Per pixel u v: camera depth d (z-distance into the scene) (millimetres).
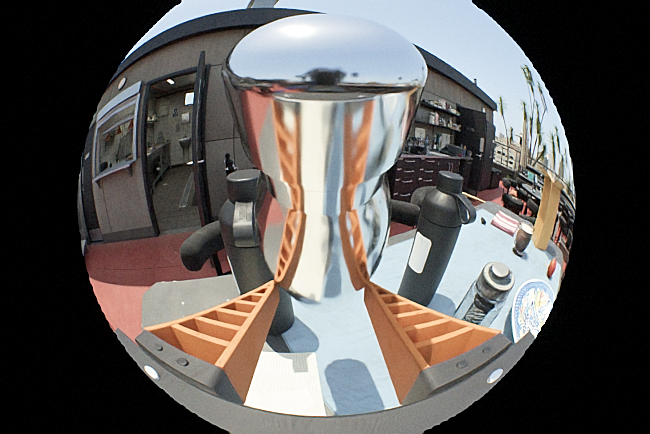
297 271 82
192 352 55
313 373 272
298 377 262
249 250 264
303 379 258
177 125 5024
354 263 80
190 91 4869
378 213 71
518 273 451
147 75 1357
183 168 5438
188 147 5542
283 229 68
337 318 400
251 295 111
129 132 2628
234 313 84
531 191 1598
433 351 57
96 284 729
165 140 5046
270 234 75
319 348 328
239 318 83
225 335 69
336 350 325
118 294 1025
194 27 1280
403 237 704
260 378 246
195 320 69
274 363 285
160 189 3824
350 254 74
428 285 381
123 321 751
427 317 84
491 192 4904
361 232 69
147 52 1021
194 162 1532
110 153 1839
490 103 4455
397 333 70
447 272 525
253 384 230
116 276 1238
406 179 3021
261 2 2456
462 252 610
